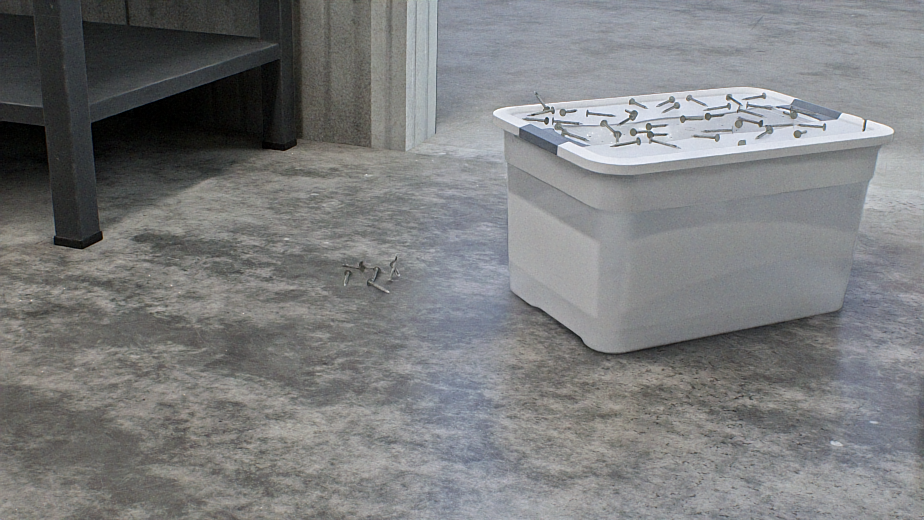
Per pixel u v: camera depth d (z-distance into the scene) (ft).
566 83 9.342
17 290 5.005
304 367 4.375
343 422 3.983
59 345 4.499
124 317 4.766
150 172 6.711
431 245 5.675
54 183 5.427
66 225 5.482
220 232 5.773
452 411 4.078
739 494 3.617
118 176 6.620
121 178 6.585
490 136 7.690
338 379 4.288
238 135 7.544
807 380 4.383
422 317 4.846
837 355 4.601
